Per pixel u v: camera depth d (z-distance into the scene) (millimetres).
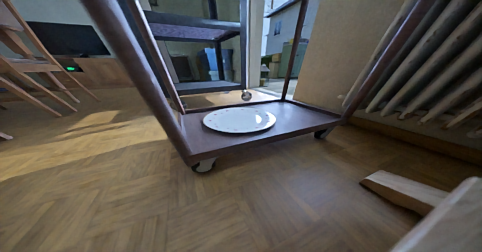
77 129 704
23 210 301
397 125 549
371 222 266
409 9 358
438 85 353
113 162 450
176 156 474
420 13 276
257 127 434
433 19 356
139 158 468
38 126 751
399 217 273
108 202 315
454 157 444
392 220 268
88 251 231
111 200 320
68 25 1674
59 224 272
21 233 258
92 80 1978
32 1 1609
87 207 305
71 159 469
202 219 276
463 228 131
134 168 421
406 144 520
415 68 411
